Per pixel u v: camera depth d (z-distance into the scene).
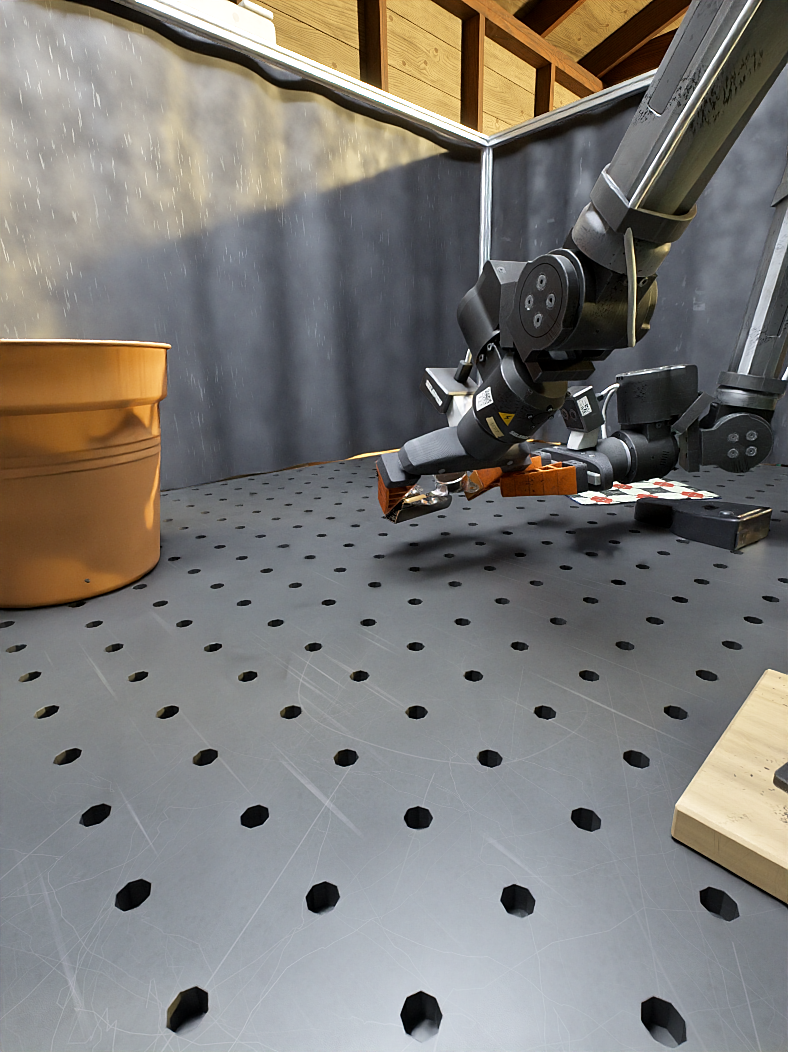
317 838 0.219
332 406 1.060
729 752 0.236
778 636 0.366
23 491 0.396
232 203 0.854
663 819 0.223
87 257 0.737
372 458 1.108
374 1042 0.152
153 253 0.782
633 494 0.750
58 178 0.698
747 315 0.515
